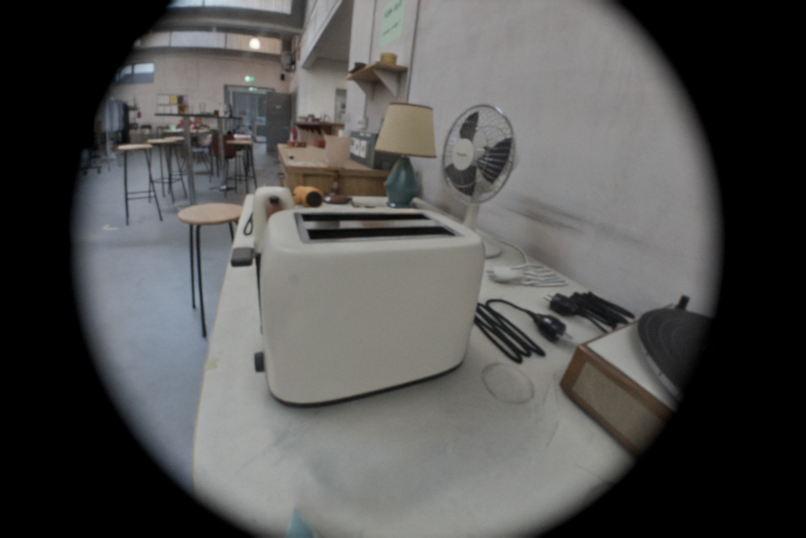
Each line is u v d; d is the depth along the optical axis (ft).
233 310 1.470
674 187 1.692
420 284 0.958
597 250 2.255
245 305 1.526
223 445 0.811
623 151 2.006
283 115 32.591
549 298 1.995
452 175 2.743
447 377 1.222
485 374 1.258
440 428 0.984
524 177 2.933
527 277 2.169
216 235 8.364
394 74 5.465
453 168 2.703
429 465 0.850
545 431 0.992
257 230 1.700
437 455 0.885
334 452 0.858
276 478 0.750
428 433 0.961
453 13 3.814
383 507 0.716
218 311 1.442
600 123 2.152
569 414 1.069
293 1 20.794
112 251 6.520
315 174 4.278
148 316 4.604
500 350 1.423
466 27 3.588
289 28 21.288
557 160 2.561
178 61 29.278
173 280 5.796
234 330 1.329
